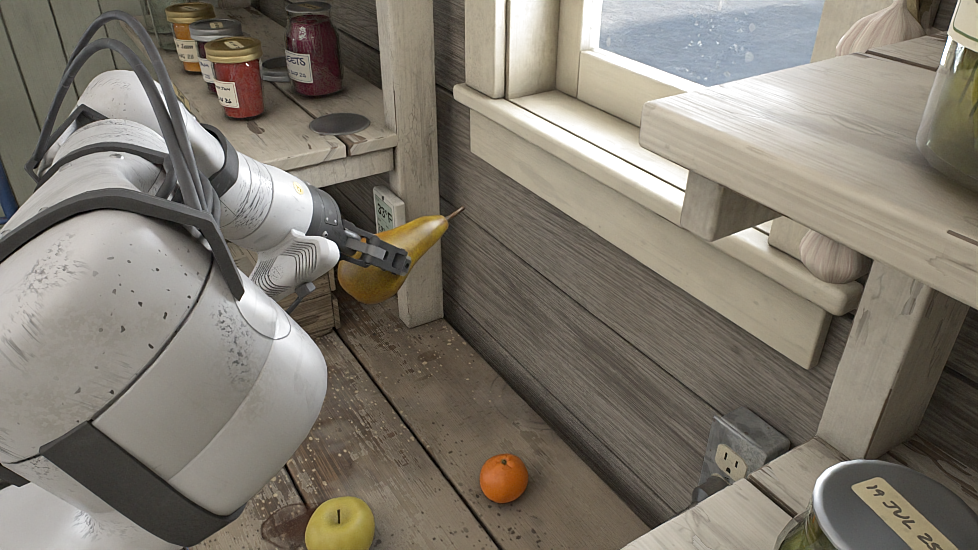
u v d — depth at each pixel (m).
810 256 0.478
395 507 0.880
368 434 0.982
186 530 0.233
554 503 0.885
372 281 0.776
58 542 0.250
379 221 1.100
